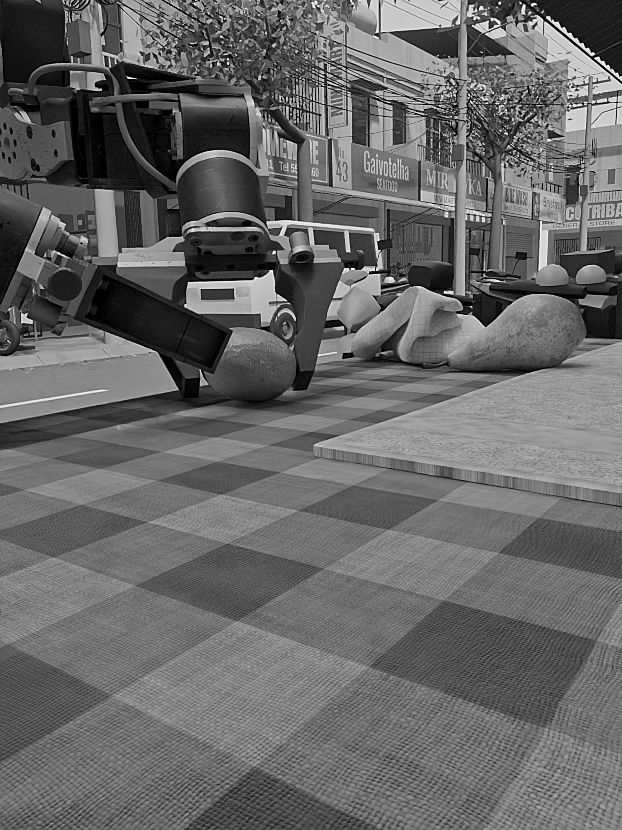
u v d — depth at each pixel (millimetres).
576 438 280
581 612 144
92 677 124
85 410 397
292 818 90
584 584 157
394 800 93
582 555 173
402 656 129
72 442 315
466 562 171
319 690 119
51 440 320
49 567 174
